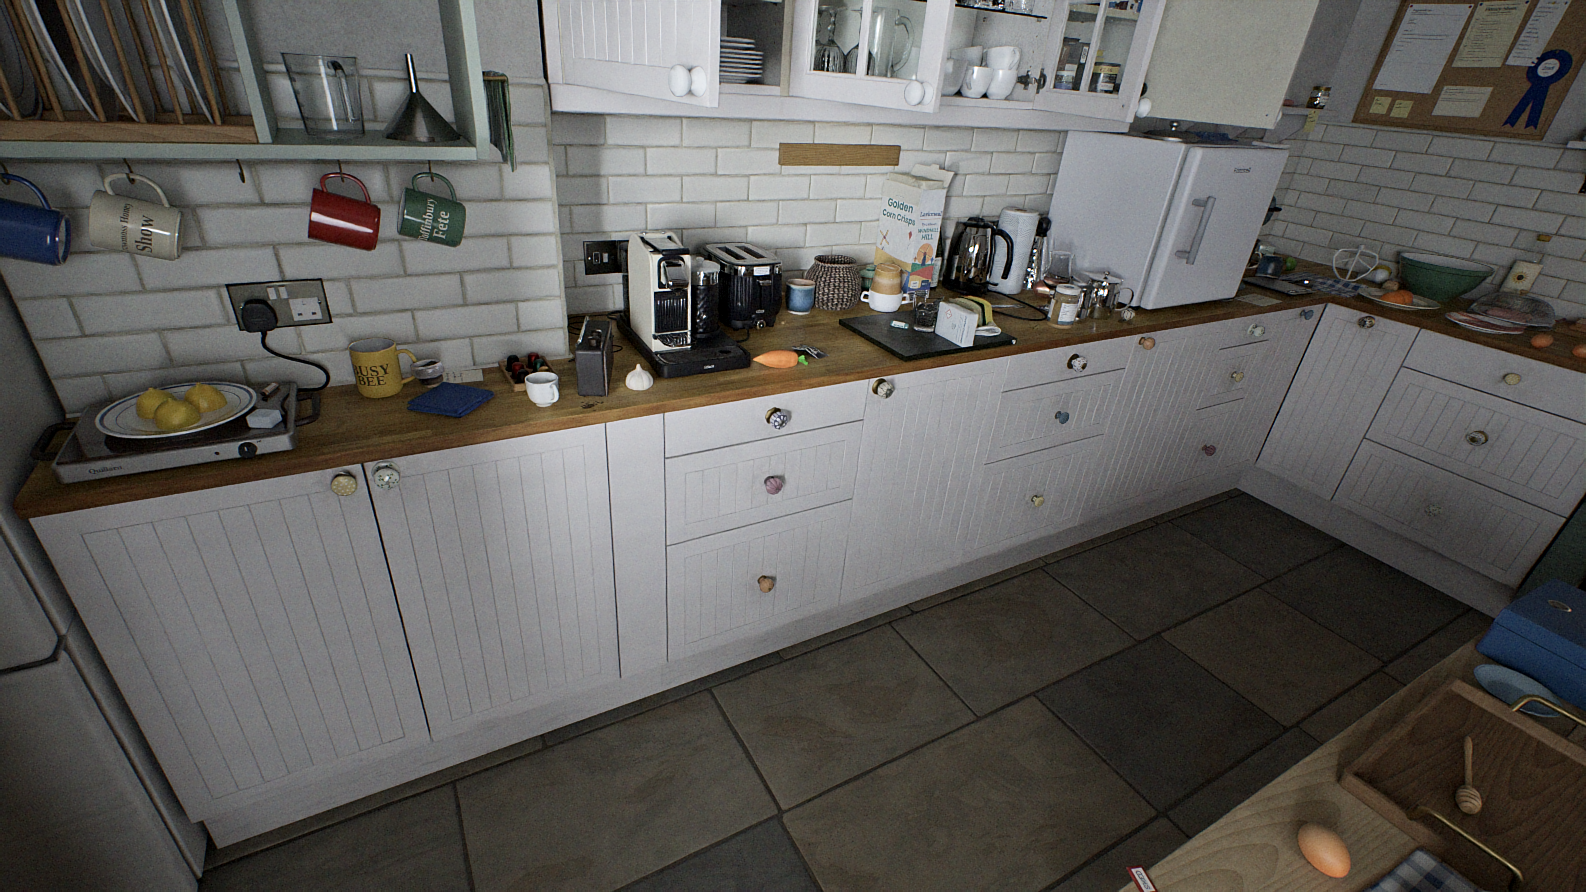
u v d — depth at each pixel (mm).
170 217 1054
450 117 1312
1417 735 1010
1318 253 3223
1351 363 2693
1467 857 828
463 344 1506
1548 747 1008
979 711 1976
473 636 1515
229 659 1282
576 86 1389
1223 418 2741
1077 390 2186
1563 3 2448
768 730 1870
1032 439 2188
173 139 974
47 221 991
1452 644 2369
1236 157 2100
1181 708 2038
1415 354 2520
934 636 2226
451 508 1360
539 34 1329
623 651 1747
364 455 1217
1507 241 2682
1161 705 2043
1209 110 1998
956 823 1676
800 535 1871
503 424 1325
